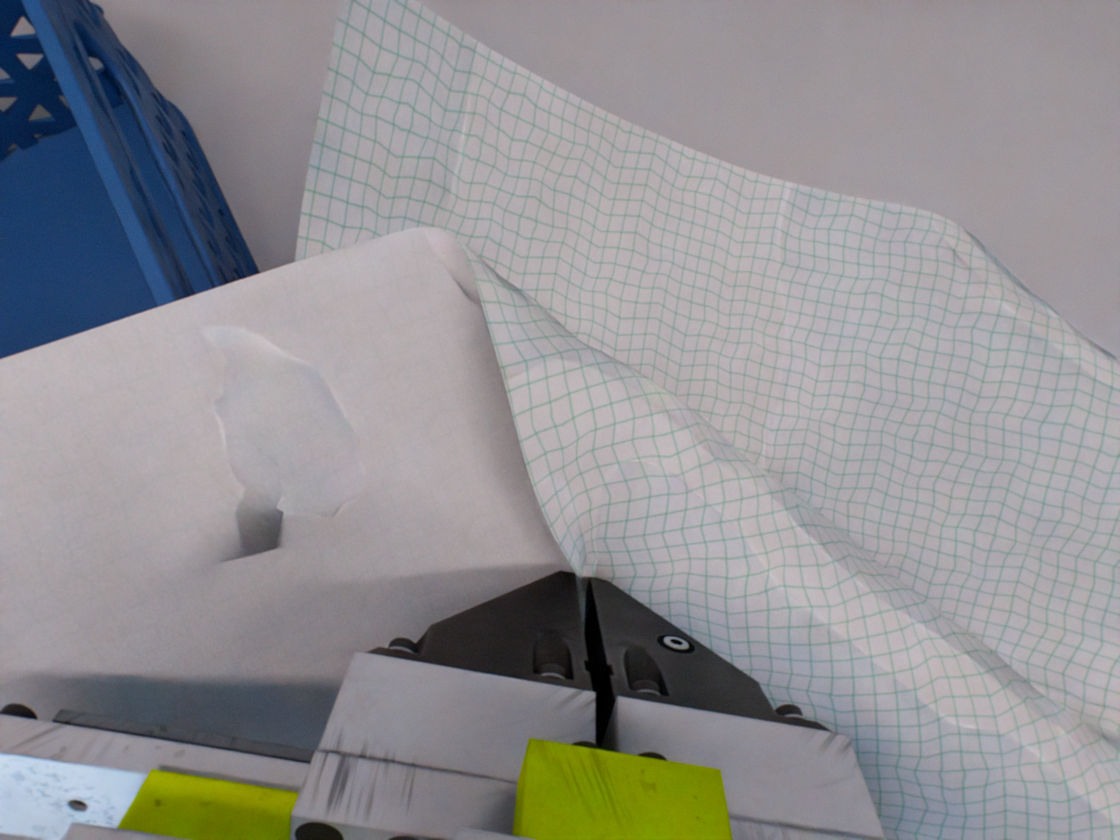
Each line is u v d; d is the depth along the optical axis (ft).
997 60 0.948
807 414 0.837
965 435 0.790
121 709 0.483
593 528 0.597
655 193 0.778
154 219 0.569
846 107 0.940
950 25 0.957
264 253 0.915
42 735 0.370
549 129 0.699
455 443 0.613
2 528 0.419
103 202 0.906
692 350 0.811
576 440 0.561
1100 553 0.758
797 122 0.937
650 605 0.645
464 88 0.619
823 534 0.633
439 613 0.615
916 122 0.935
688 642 0.531
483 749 0.375
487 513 0.636
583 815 0.315
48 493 0.429
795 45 0.955
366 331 0.551
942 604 0.825
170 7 0.973
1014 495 0.780
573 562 0.573
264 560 0.516
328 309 0.530
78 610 0.450
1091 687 0.775
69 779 0.367
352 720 0.375
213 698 0.518
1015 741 0.617
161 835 0.309
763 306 0.832
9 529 0.421
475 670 0.429
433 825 0.332
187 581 0.483
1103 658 0.774
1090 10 0.959
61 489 0.432
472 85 0.625
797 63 0.950
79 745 0.369
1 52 0.799
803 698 0.634
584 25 0.962
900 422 0.816
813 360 0.836
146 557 0.465
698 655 0.514
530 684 0.418
